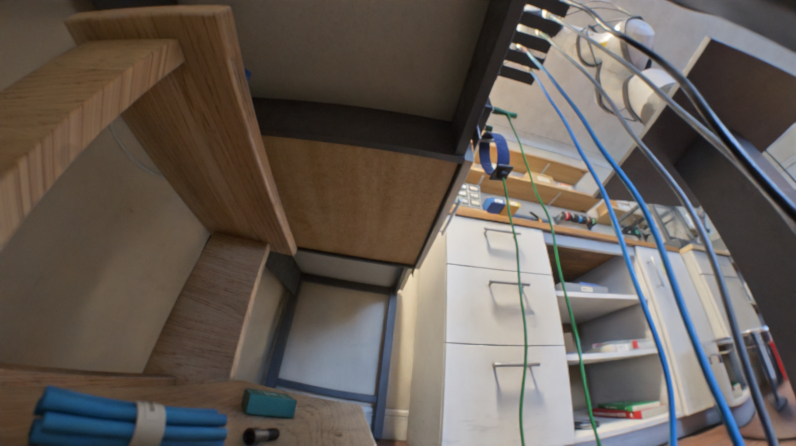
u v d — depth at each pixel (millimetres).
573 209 1808
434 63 349
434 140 393
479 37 300
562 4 261
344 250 720
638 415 598
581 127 2055
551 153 2251
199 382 266
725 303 82
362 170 437
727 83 201
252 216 339
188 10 120
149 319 378
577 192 1647
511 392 594
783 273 150
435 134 403
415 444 726
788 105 180
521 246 889
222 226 381
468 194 1556
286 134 371
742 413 385
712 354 539
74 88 86
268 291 982
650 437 550
